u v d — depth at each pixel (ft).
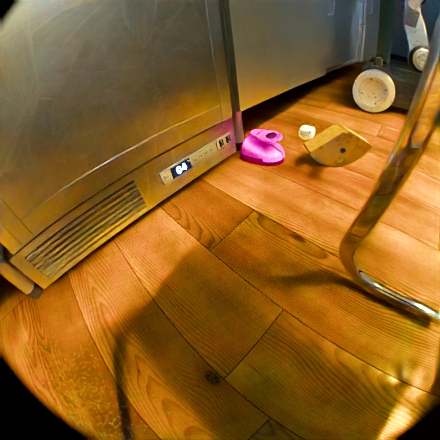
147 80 1.059
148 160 1.279
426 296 0.855
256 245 1.300
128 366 0.768
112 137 1.043
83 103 0.848
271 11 1.495
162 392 0.682
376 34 4.448
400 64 7.486
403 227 1.244
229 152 1.920
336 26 2.634
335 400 0.597
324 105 3.093
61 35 0.611
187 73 1.231
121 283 1.146
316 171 1.817
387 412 0.470
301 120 2.688
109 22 0.751
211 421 0.581
